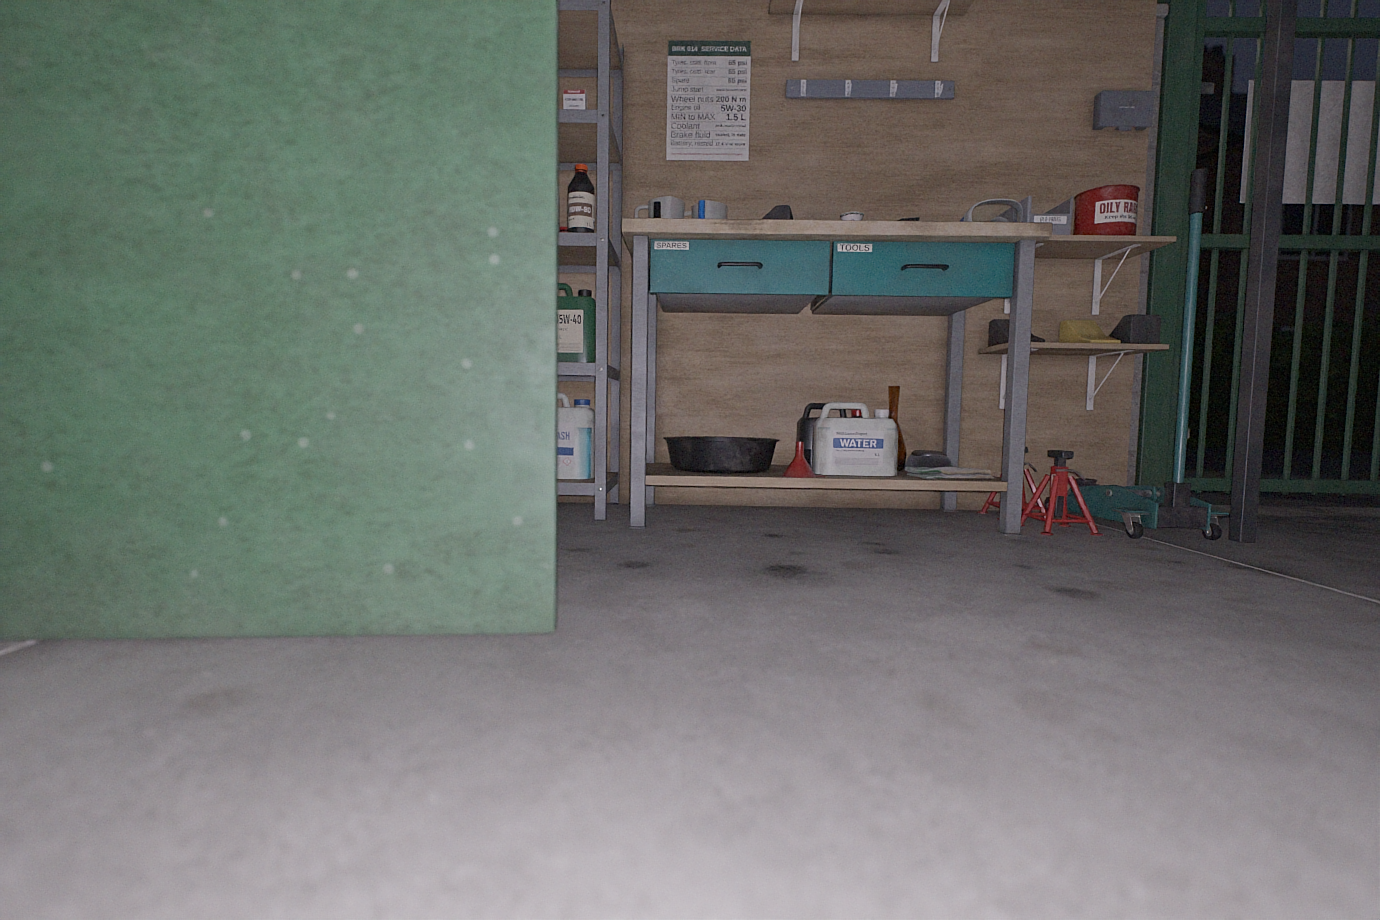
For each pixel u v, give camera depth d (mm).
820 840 535
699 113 2386
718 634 1030
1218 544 1854
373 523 963
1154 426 2462
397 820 552
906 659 937
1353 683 876
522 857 508
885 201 2399
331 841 524
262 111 911
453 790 596
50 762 632
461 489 970
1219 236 2459
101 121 894
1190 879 496
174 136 903
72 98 889
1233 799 602
